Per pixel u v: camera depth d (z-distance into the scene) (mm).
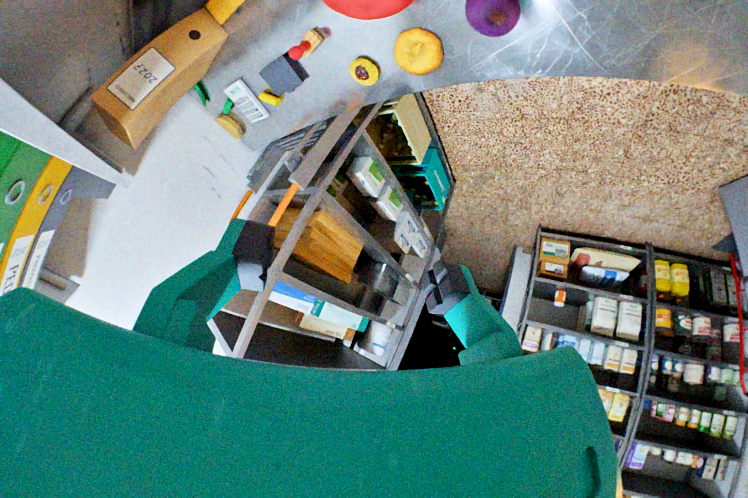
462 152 1440
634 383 953
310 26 292
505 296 2017
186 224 714
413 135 1130
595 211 1192
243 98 520
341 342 1554
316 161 668
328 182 707
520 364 52
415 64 304
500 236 2185
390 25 259
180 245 705
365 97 430
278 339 938
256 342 750
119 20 184
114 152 434
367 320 1048
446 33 241
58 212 142
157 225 619
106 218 455
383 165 927
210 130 708
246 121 664
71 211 346
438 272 88
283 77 416
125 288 533
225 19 284
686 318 660
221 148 767
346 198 1380
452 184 1674
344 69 374
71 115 238
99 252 445
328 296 797
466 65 278
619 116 604
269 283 595
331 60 360
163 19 270
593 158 892
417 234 1404
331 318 855
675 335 798
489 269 3095
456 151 1459
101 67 246
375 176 955
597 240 1410
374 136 1302
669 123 429
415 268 2045
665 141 501
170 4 231
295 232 642
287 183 1069
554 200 1362
